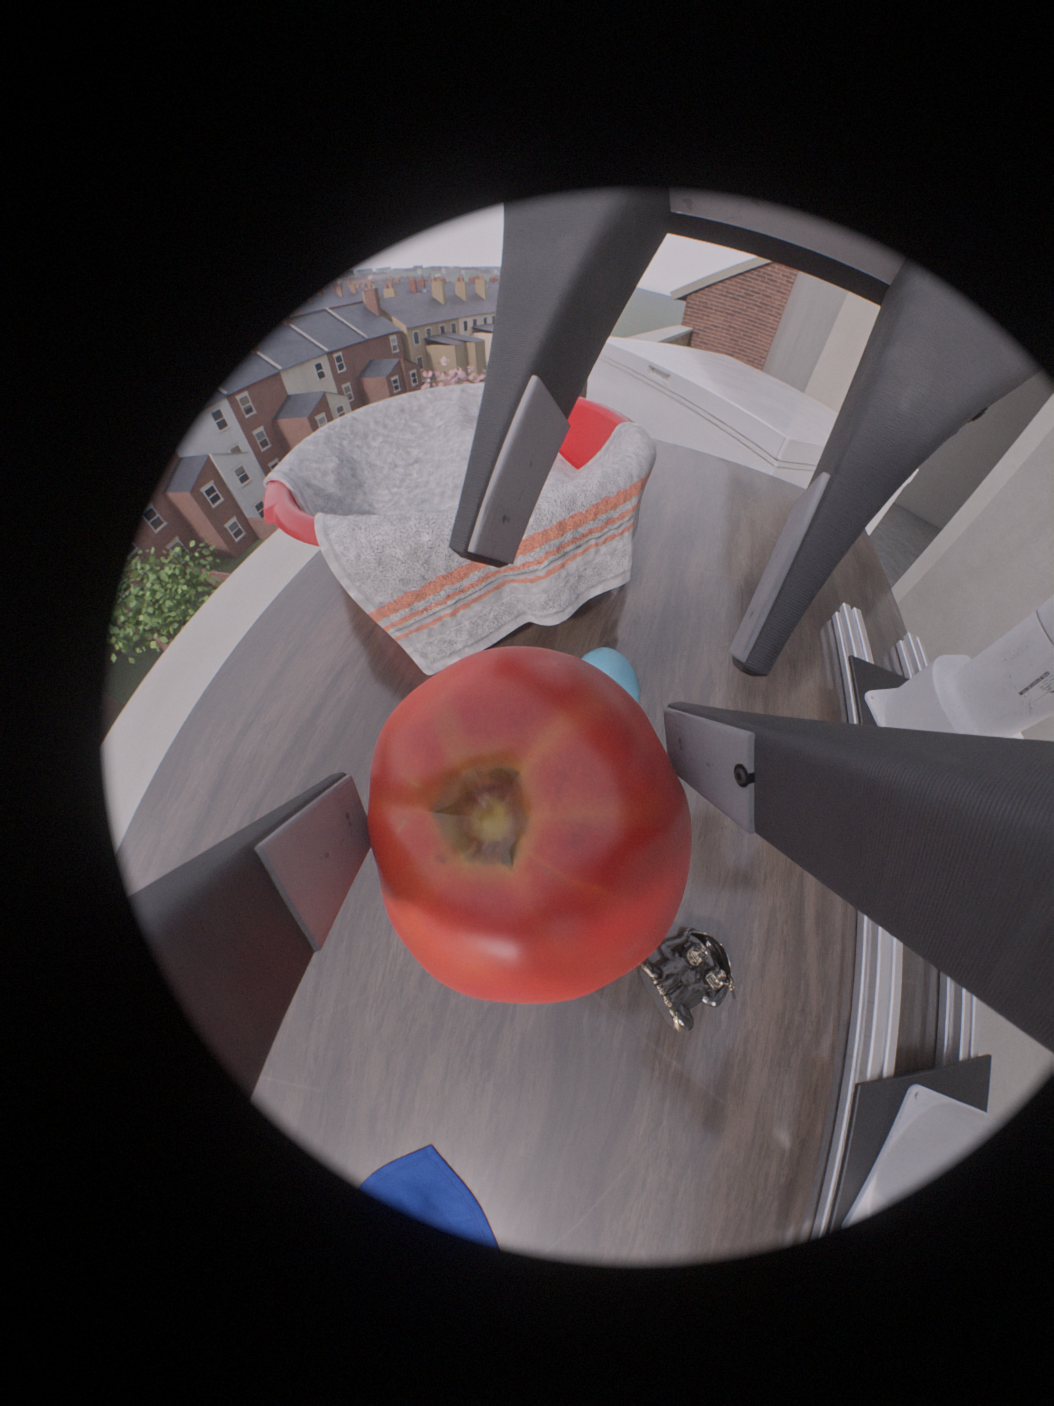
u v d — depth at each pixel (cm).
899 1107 16.3
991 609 90.4
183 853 17.7
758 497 58.1
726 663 36.8
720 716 5.6
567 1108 17.2
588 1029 20.2
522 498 5.2
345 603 32.1
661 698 33.4
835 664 40.4
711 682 35.3
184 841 18.1
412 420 32.2
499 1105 16.5
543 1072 18.2
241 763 22.5
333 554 18.9
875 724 32.4
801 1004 22.8
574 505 23.6
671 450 61.9
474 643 29.1
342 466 26.2
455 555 21.5
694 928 24.7
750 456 73.3
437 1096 15.9
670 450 61.8
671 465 58.0
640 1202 14.2
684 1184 15.2
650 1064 19.5
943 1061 20.0
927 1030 22.3
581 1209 13.5
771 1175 15.8
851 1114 16.3
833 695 37.9
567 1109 17.2
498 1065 17.9
